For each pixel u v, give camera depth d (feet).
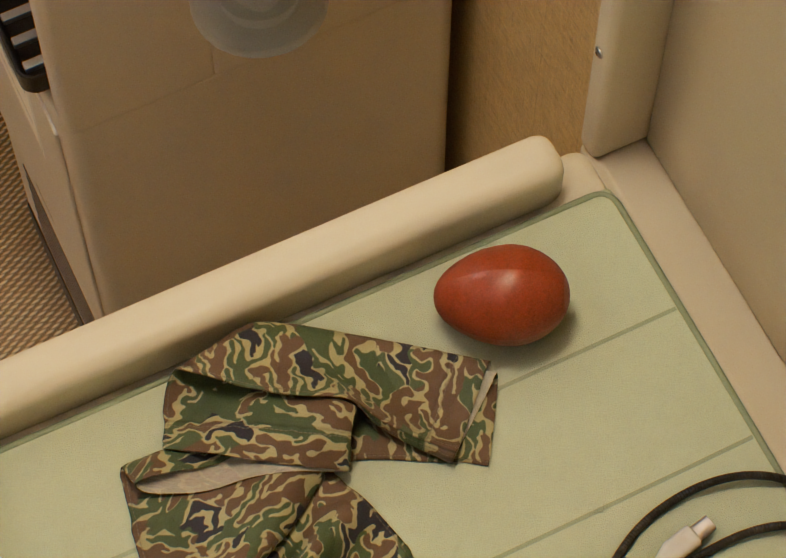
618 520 3.967
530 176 4.209
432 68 5.534
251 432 3.984
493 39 5.413
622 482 4.003
